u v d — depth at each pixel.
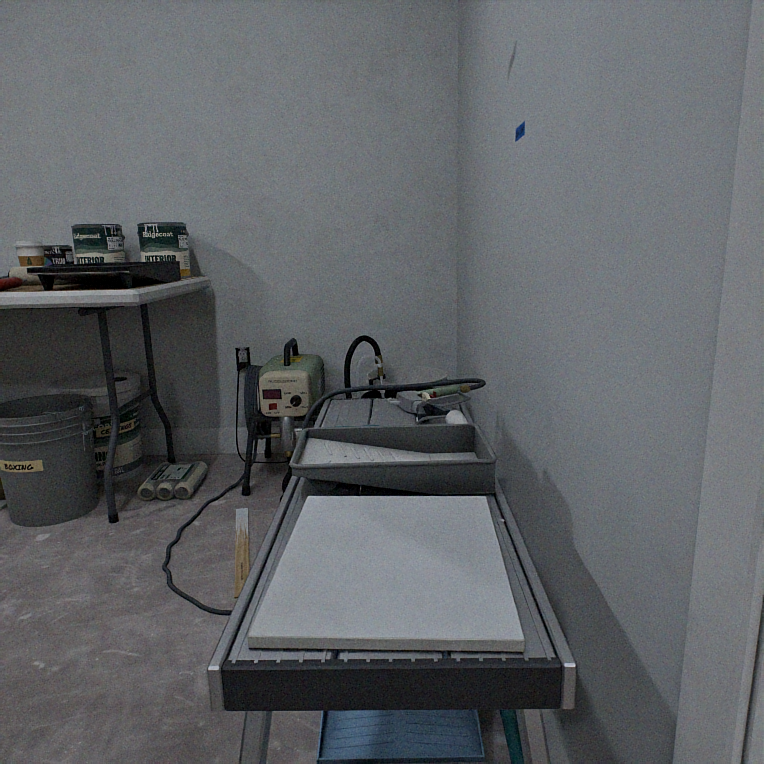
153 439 2.552
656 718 0.577
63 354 2.488
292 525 0.766
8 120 2.283
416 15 2.179
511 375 1.282
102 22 2.201
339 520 0.746
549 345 0.957
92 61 2.231
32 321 2.459
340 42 2.203
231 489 2.182
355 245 2.368
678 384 0.519
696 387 0.488
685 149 0.499
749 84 0.381
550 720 0.971
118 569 1.656
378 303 2.419
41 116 2.278
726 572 0.425
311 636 0.528
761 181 0.373
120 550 1.760
